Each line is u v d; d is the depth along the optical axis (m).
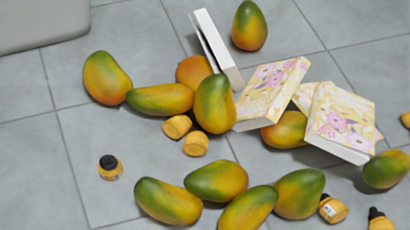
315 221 1.065
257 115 1.086
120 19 1.354
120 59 1.281
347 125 1.051
